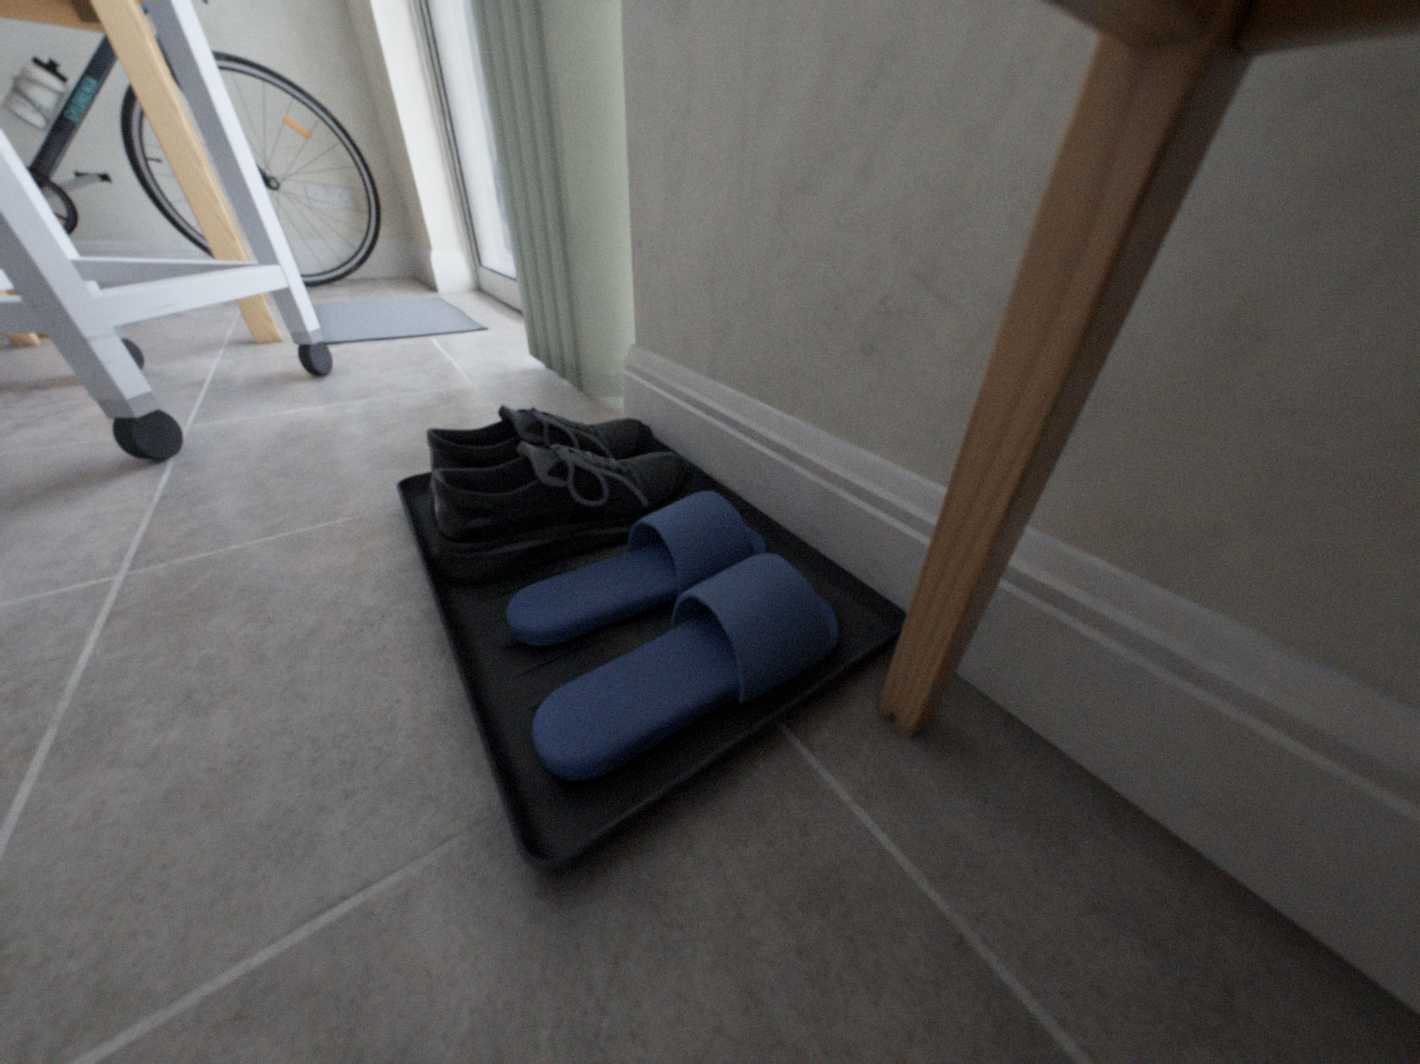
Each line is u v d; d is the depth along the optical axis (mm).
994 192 297
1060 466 313
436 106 1608
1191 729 283
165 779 312
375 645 410
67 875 268
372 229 1925
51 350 1072
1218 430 248
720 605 359
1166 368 257
